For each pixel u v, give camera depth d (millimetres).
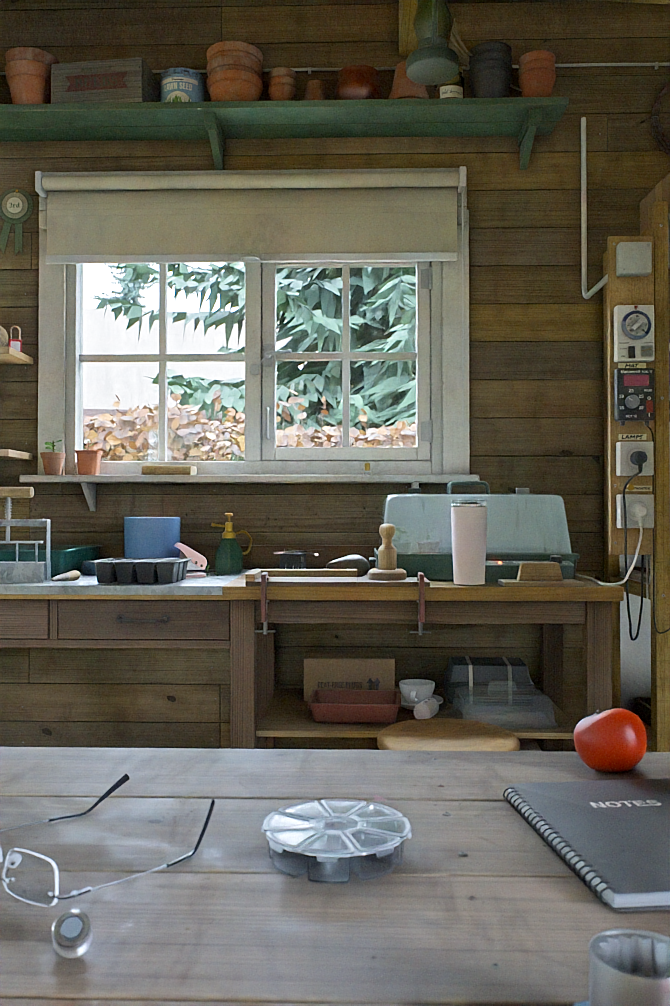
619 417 2158
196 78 2562
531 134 2557
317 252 2629
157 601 2117
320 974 449
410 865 588
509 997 428
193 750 869
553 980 443
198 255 2631
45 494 2722
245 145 2706
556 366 2666
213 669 2683
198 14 2716
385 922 506
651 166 2669
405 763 824
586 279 2647
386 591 2073
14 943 481
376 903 530
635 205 2668
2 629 2127
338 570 2217
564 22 2684
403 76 2552
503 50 2542
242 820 674
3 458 2632
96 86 2519
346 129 2635
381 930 496
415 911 519
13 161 2726
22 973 450
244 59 2512
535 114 2490
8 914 515
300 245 2631
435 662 2663
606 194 2671
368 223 2626
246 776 784
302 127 2621
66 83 2533
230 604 2142
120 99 2508
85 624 2122
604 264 2637
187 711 2682
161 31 2719
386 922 506
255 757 844
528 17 2687
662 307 2193
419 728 1918
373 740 2665
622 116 2673
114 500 2699
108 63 2515
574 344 2666
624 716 781
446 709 2353
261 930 496
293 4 2709
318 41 2704
